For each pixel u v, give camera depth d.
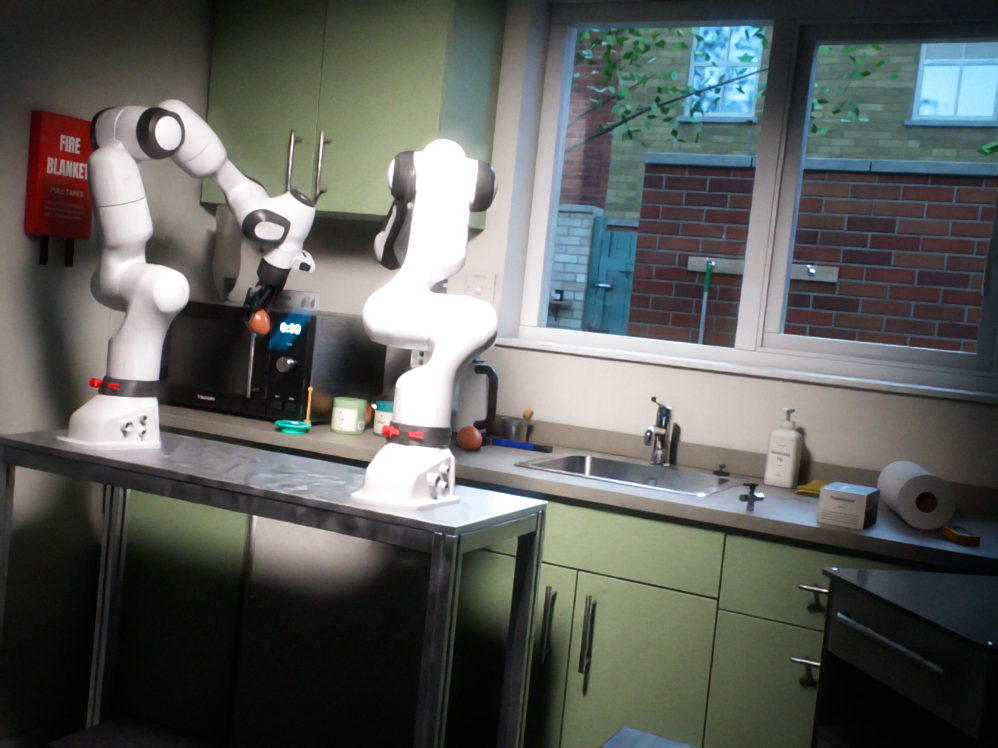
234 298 3.674
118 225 2.554
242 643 3.078
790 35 3.139
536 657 2.712
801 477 3.000
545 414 3.327
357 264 3.593
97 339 3.202
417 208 2.348
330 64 3.251
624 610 2.615
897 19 3.022
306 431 3.082
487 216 3.396
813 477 2.987
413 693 2.853
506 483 2.715
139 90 3.231
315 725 2.981
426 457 2.269
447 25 3.089
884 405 2.926
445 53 3.096
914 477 2.504
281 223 2.888
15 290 2.950
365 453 2.882
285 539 3.012
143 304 2.576
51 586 3.168
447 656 2.132
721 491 2.755
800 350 3.157
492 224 3.389
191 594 3.154
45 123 2.920
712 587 2.527
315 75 3.273
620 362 3.225
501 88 3.369
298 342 3.132
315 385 3.172
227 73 3.406
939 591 2.049
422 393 2.285
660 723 2.584
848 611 2.087
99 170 2.522
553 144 3.442
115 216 2.547
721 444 3.106
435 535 2.111
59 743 2.646
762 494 2.773
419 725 2.133
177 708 3.181
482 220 3.378
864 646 2.035
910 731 2.171
